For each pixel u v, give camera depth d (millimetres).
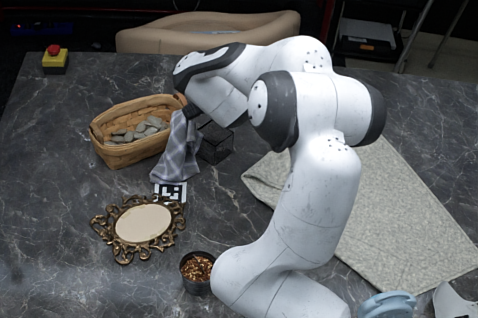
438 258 1583
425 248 1595
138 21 3168
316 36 3018
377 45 3009
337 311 1013
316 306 1007
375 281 1505
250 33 1961
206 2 3110
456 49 3324
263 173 1647
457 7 3086
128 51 2075
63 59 1781
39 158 1627
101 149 1556
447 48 3322
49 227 1508
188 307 1431
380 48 3022
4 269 1430
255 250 1001
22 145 1647
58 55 1789
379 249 1570
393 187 1698
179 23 2461
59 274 1440
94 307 1404
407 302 1353
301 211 898
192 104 1381
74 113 1732
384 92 1927
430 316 1490
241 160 1693
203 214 1579
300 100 852
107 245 1498
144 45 1992
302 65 920
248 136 1747
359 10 3140
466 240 1627
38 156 1630
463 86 2004
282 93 842
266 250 974
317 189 872
